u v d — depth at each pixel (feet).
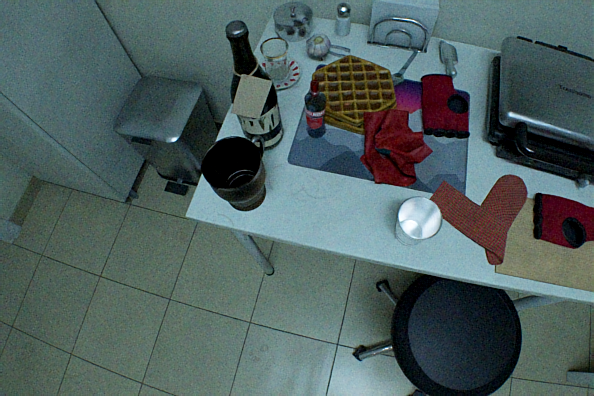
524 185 2.266
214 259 4.598
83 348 4.110
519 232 2.131
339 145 2.426
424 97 2.485
